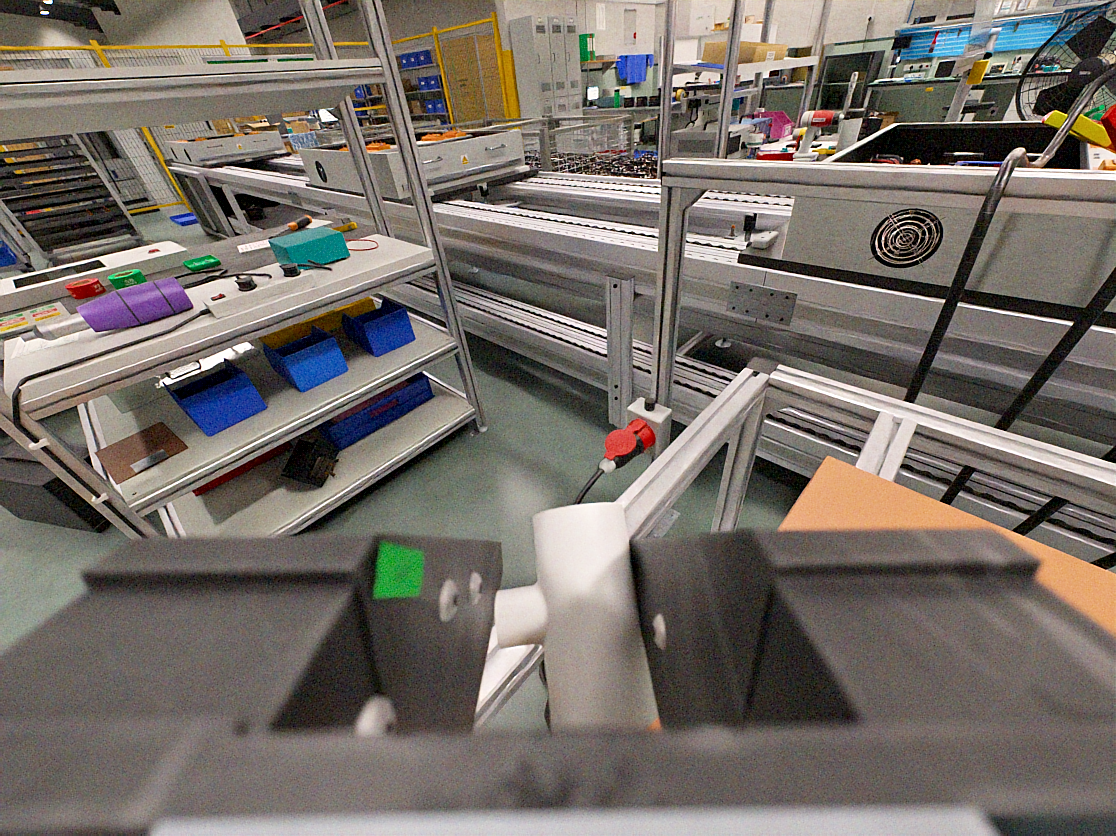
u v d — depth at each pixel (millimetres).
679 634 73
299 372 1248
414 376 1736
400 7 11347
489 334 1974
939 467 1050
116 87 754
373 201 1405
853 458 1087
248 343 1581
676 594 74
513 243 1548
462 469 1592
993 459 391
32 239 4005
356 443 1541
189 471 1041
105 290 1206
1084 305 707
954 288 527
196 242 4757
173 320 994
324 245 1216
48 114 819
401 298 2423
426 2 10694
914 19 5498
